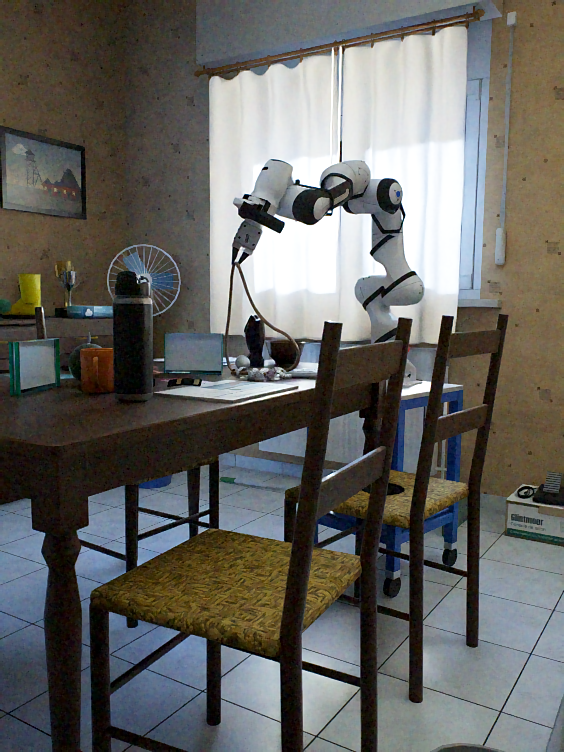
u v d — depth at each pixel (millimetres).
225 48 3524
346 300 3318
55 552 1064
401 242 2318
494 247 3086
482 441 1850
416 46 2964
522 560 2569
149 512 2450
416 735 1524
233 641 1052
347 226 3262
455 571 1938
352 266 3274
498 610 2149
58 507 1043
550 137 2921
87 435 1050
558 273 2952
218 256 3680
